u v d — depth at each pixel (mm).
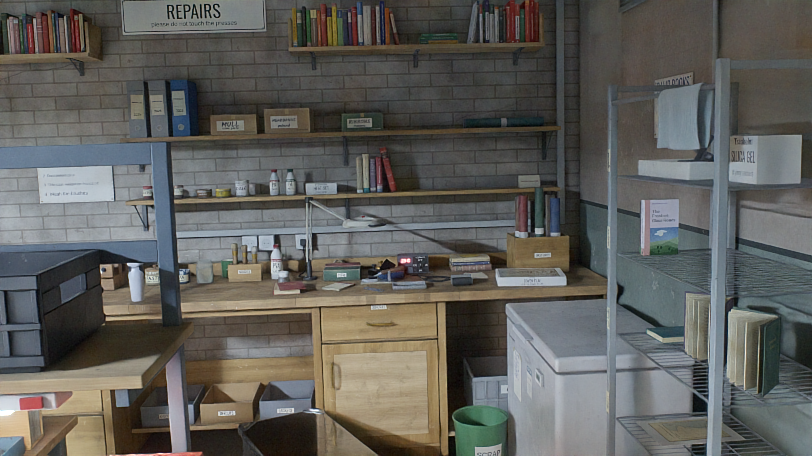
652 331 2350
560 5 4053
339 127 4083
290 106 4053
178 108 3784
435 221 4180
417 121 4108
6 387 1015
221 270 4108
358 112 4081
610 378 2445
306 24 3823
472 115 4124
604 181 3776
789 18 2096
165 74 3989
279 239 4134
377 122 3878
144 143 1276
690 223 2794
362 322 3493
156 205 1285
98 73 3965
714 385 1701
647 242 2303
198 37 3978
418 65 4072
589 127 3991
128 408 3708
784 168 1743
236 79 4017
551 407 2621
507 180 4179
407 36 4050
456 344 4271
